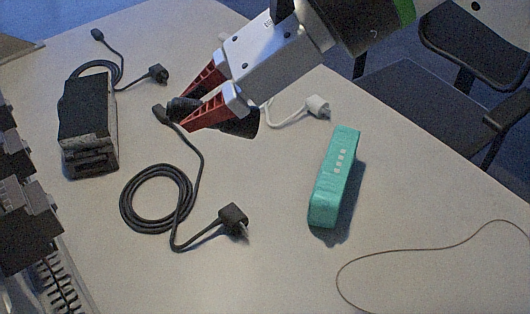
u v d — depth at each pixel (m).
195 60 1.000
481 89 2.124
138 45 1.062
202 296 0.575
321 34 0.340
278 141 0.794
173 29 1.115
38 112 0.879
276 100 0.882
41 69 1.004
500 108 0.960
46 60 1.034
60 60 1.030
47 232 0.366
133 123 0.841
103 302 0.568
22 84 0.961
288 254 0.621
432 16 1.338
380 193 0.699
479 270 0.585
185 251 0.629
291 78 0.357
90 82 0.814
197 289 0.583
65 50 1.065
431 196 0.690
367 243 0.630
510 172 1.697
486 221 0.648
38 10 2.972
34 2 3.092
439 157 0.755
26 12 2.965
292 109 0.860
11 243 0.344
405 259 0.607
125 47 1.058
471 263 0.595
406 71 1.417
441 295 0.561
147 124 0.838
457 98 1.308
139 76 0.960
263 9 2.786
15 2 3.131
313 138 0.798
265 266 0.608
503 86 1.189
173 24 1.136
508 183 1.653
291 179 0.726
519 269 0.580
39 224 0.354
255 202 0.693
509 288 0.559
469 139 1.170
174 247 0.623
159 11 1.199
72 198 0.705
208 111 0.367
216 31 1.099
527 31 0.213
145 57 1.018
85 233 0.653
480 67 1.251
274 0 0.335
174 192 0.711
